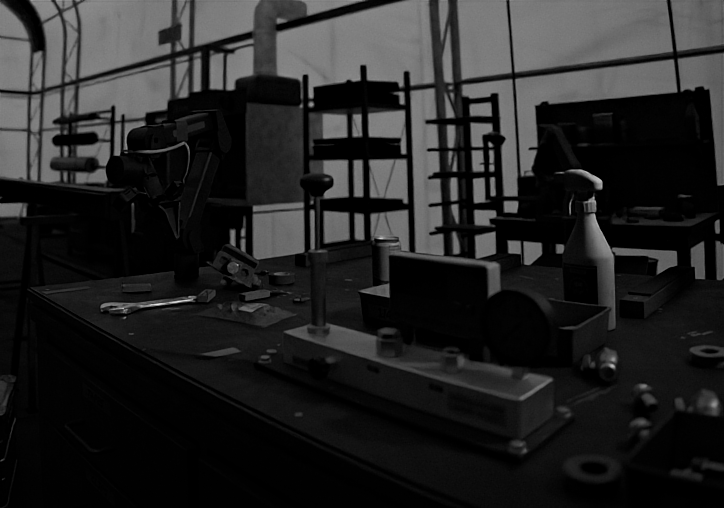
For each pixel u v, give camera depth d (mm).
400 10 4954
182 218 1426
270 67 5369
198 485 756
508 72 4148
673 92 3298
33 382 2599
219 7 7025
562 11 3883
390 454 536
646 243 2492
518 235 2972
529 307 593
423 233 4550
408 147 4267
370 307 1008
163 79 7877
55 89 10112
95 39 9784
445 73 4552
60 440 1076
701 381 639
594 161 3266
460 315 682
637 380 671
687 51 3154
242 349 874
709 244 2711
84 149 9702
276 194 4592
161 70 7943
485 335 619
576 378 701
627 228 2539
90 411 977
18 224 9623
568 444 527
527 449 512
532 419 548
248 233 4369
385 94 4242
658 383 653
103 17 9601
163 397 795
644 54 3449
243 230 6260
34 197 3512
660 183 2977
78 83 9324
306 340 763
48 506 1117
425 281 724
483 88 4288
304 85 4463
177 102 5274
